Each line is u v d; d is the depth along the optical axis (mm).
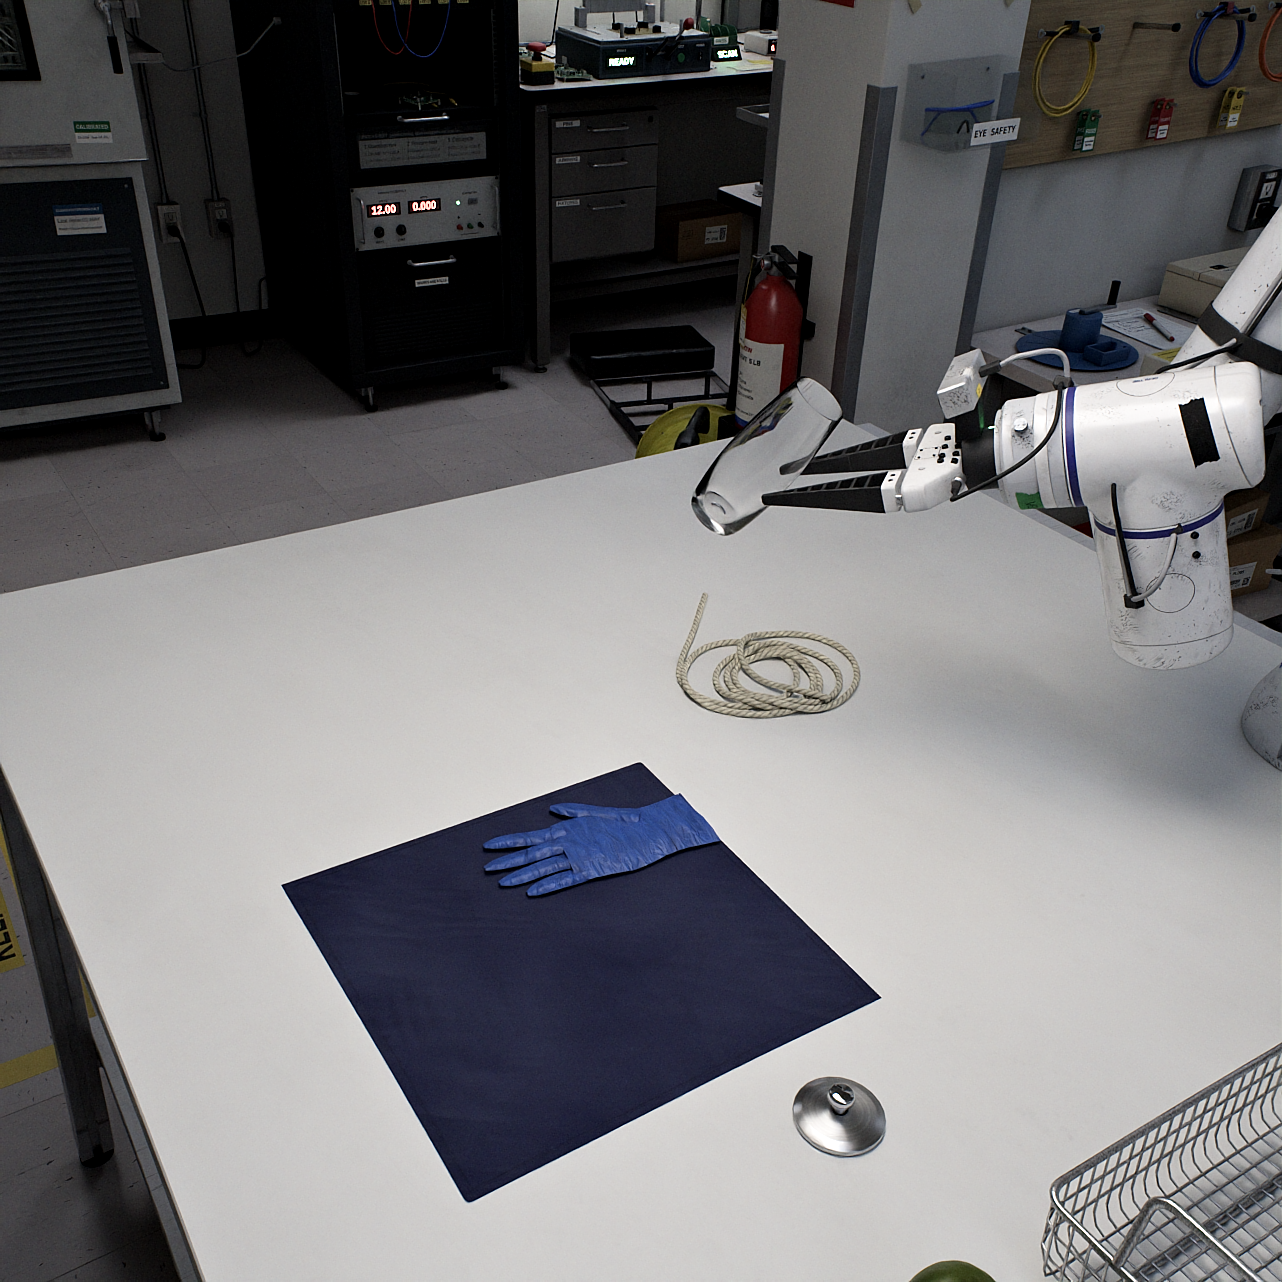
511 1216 965
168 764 1383
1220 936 1229
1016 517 1925
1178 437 1122
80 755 1392
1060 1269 905
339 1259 937
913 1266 947
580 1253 944
